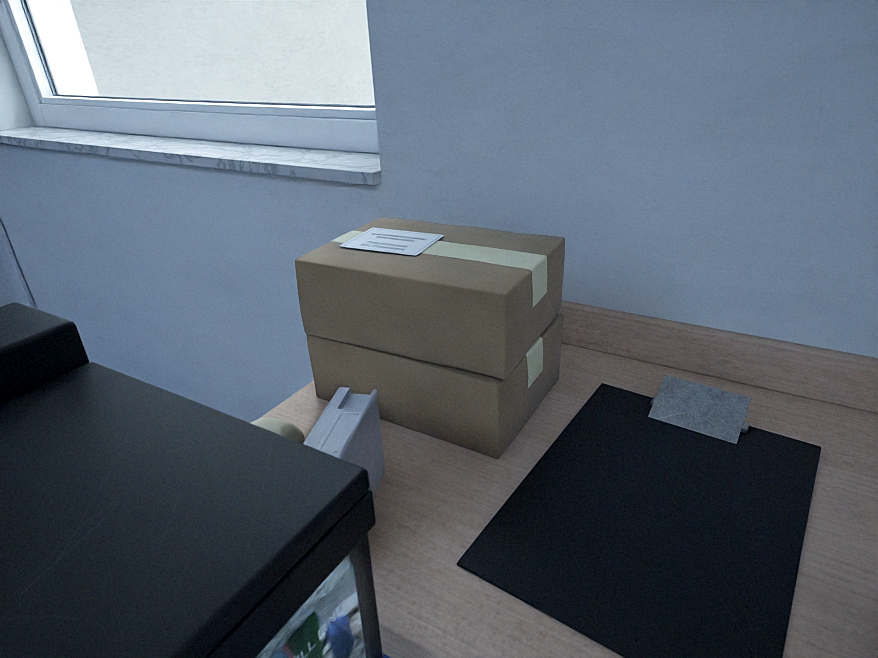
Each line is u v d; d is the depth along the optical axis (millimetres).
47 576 232
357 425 507
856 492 550
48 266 1602
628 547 496
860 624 434
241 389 1352
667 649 416
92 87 1654
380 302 601
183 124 1251
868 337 644
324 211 989
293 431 599
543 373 672
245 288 1190
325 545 260
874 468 578
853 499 542
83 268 1507
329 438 491
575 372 756
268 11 2104
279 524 250
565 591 460
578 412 672
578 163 730
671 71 638
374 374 653
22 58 1459
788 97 595
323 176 932
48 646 206
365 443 529
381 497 566
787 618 435
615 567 478
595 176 725
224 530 248
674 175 678
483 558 491
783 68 588
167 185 1186
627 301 769
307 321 667
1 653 205
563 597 455
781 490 550
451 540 515
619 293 771
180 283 1306
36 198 1482
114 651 202
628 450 608
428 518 539
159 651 201
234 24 1997
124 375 370
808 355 665
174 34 1825
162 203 1219
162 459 293
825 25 560
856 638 424
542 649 422
